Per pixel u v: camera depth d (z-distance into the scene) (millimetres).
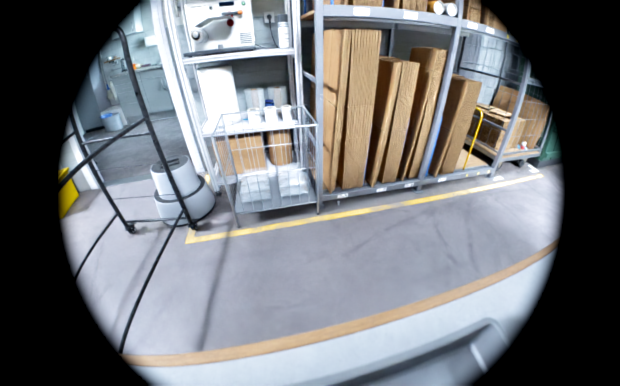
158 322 956
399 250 1297
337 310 1020
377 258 1257
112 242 1372
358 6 961
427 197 1704
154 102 3517
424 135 1522
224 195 1797
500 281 216
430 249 1291
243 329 951
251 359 171
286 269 1214
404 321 193
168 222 1486
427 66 1273
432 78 1290
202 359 169
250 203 1510
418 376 151
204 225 1512
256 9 1493
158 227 1498
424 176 1690
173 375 155
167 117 3767
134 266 1220
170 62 1544
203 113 1832
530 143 1956
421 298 1044
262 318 994
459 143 1613
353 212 1585
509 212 1519
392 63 1207
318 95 1171
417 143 1550
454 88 1425
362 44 1089
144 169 2217
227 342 902
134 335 888
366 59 1140
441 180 1760
